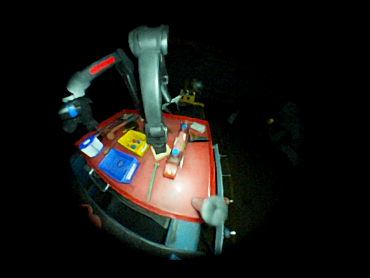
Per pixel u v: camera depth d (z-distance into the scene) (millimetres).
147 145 298
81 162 193
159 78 131
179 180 226
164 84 328
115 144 303
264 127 1872
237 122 3006
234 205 667
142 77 116
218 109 4086
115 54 127
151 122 196
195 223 121
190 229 108
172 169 180
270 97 3777
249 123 3264
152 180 203
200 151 337
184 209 153
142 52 79
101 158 224
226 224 478
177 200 173
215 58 3558
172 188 202
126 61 178
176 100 386
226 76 4338
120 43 1061
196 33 1712
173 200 172
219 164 319
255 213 484
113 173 191
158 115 187
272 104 3528
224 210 74
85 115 132
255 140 2014
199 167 272
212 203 85
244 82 4098
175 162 202
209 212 74
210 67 4216
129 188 174
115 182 173
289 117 1164
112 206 295
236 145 1725
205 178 236
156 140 259
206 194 190
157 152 268
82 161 200
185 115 937
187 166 273
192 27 1344
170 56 4071
